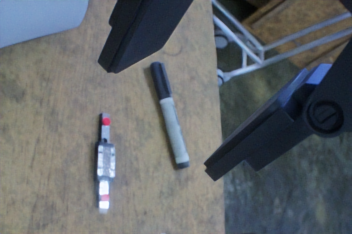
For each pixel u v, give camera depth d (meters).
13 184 0.305
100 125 0.369
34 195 0.316
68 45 0.358
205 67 0.504
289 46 2.494
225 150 0.106
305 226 2.451
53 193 0.329
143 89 0.419
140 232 0.389
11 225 0.299
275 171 2.254
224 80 1.845
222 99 1.977
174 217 0.425
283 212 2.259
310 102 0.081
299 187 2.456
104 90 0.382
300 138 0.095
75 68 0.361
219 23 1.598
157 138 0.423
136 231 0.386
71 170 0.344
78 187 0.347
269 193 2.171
